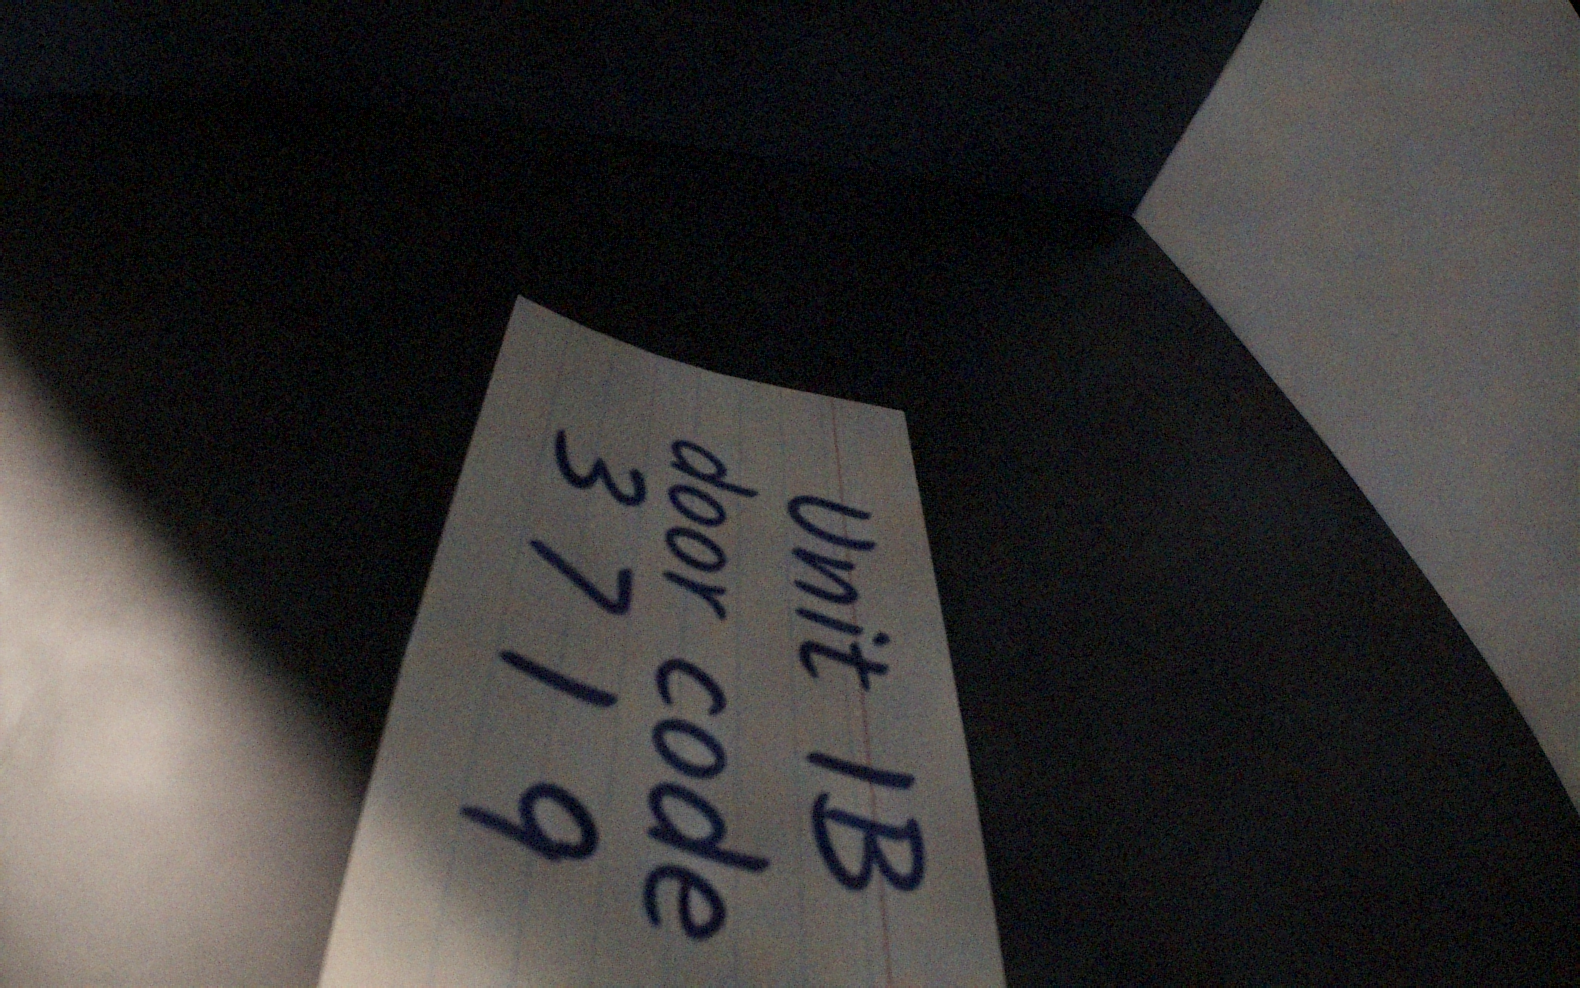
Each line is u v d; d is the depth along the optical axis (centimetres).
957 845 8.3
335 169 13.1
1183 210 19.4
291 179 12.6
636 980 6.7
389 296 11.4
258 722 7.3
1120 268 18.5
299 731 7.3
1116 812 9.1
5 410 8.5
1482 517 13.1
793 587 9.9
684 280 13.6
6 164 11.2
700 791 8.0
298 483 9.1
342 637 8.0
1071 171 19.4
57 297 9.8
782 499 10.8
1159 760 9.7
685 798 7.9
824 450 11.7
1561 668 11.8
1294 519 13.9
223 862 6.4
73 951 5.6
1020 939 7.9
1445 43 13.1
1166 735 10.0
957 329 14.8
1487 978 8.8
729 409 11.7
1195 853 9.0
